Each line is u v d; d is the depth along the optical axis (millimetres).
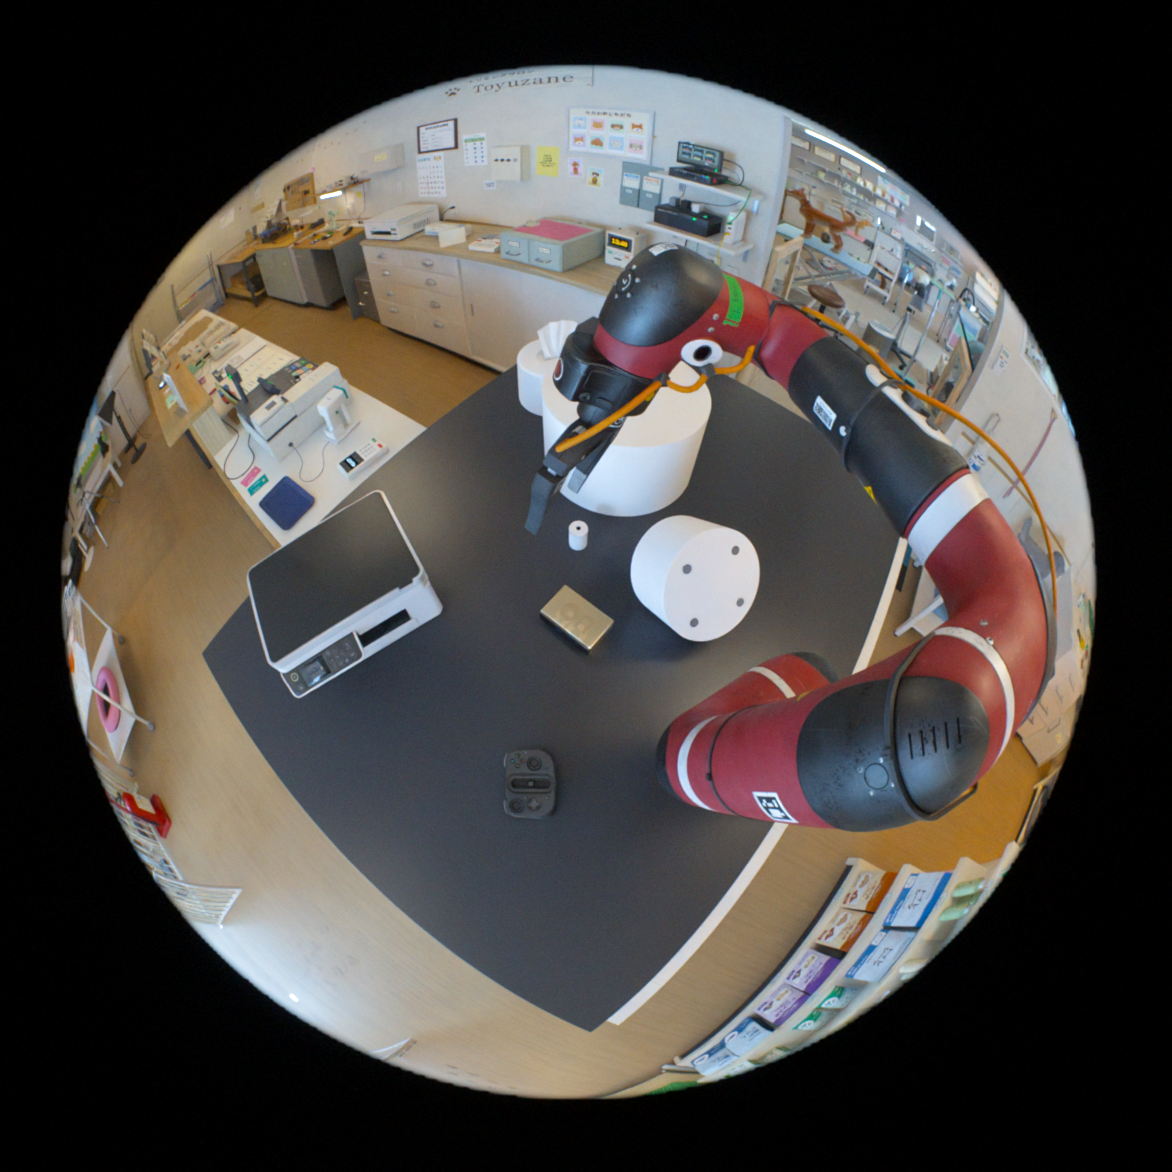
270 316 3386
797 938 1271
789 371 381
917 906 792
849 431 318
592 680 941
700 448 1248
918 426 276
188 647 1780
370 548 879
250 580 839
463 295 2223
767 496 1176
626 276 340
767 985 1129
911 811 167
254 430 1283
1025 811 1285
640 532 1110
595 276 1758
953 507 250
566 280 1746
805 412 382
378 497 939
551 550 1082
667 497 1112
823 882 1387
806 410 376
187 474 2353
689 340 370
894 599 1992
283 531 1207
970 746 146
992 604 201
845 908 1219
